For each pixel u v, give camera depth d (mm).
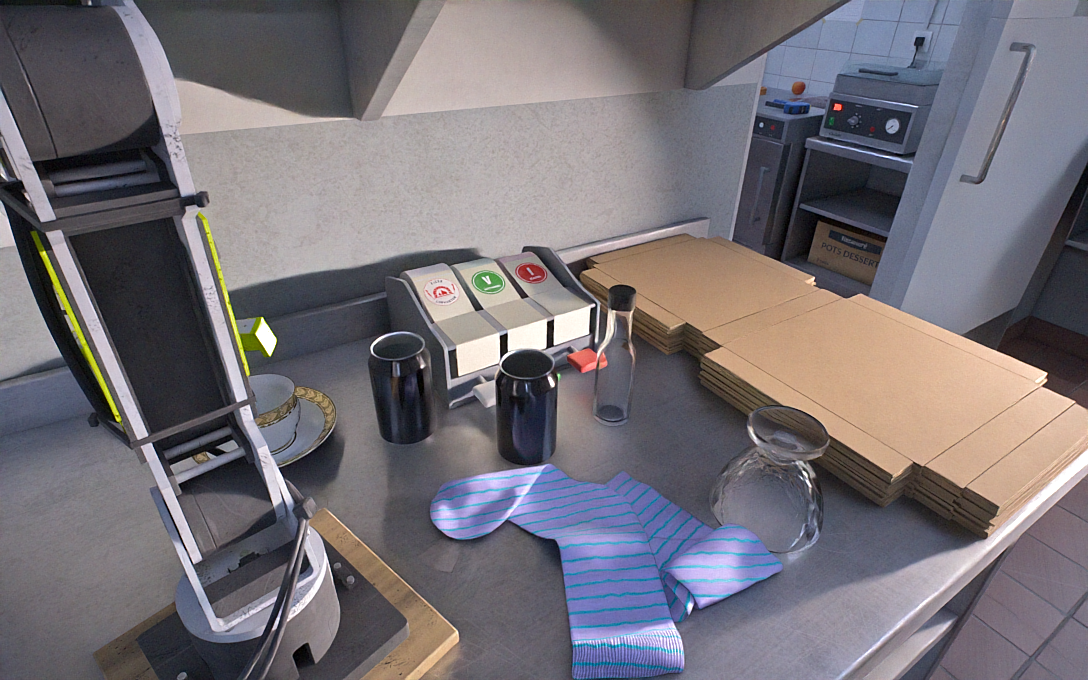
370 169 775
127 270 312
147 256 315
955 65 1598
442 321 730
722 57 915
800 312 862
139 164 289
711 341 793
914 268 1691
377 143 765
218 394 378
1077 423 652
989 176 1685
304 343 813
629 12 880
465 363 702
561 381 778
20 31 219
